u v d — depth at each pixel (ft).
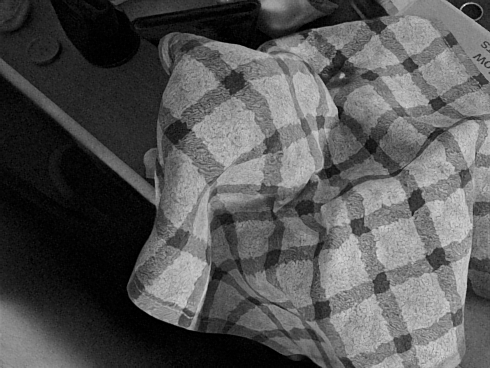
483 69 1.420
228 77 1.008
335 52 1.390
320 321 1.119
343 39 1.389
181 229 0.989
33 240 2.480
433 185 1.177
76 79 1.655
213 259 1.295
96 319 2.060
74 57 1.682
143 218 3.857
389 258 1.151
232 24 1.443
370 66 1.359
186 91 0.996
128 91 1.641
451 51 1.403
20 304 1.521
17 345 1.242
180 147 0.965
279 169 1.088
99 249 3.691
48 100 1.639
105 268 3.487
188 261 1.048
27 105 2.689
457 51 1.405
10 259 1.870
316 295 1.106
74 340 1.610
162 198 0.988
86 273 2.782
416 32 1.393
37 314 1.559
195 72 1.008
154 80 1.654
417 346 1.128
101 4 1.505
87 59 1.637
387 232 1.149
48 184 3.059
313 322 1.132
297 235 1.181
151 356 2.225
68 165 3.089
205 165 0.965
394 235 1.153
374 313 1.117
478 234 1.243
